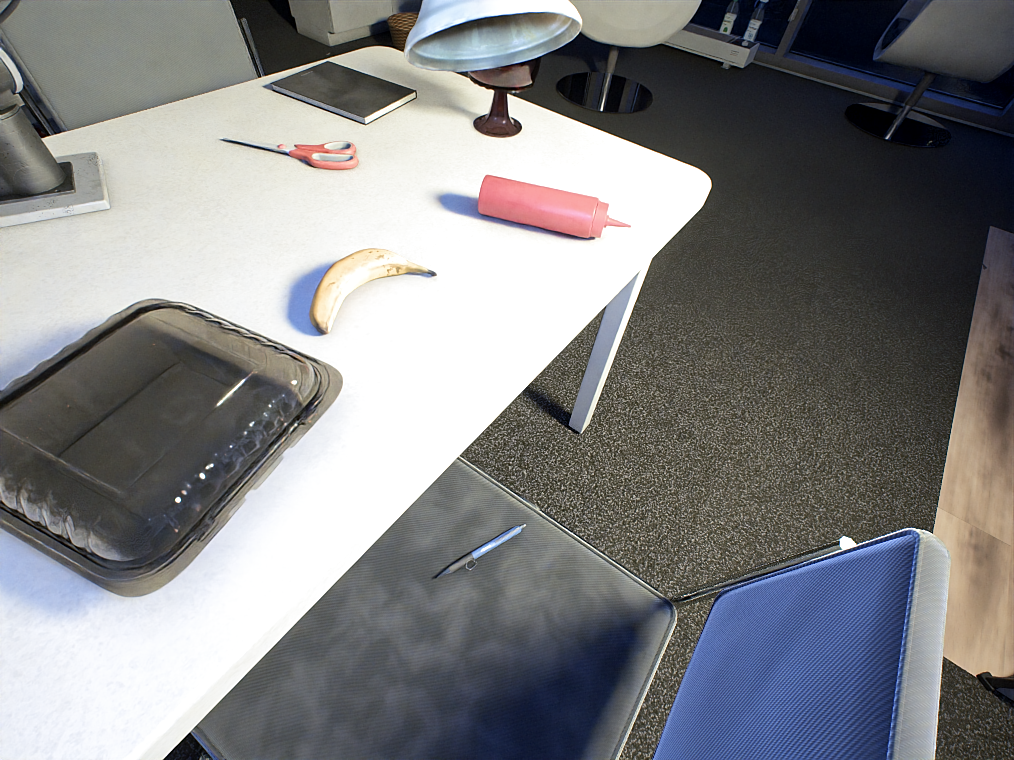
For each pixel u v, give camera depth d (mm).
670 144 2545
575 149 831
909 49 2465
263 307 537
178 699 313
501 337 537
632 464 1308
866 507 1282
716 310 1736
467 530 688
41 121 952
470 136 831
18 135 567
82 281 540
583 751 543
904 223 2214
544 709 564
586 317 591
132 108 1037
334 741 531
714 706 411
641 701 584
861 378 1578
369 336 522
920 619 308
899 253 2056
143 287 541
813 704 320
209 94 848
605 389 1466
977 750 966
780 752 318
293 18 3278
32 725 300
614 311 1005
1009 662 1072
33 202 600
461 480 740
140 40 1007
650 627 630
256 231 620
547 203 633
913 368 1626
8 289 523
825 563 418
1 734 297
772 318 1732
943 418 1498
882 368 1615
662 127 2669
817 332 1703
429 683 576
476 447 1303
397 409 465
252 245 602
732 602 506
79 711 306
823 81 3279
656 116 2754
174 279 553
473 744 543
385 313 546
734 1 3360
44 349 478
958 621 1118
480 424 481
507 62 263
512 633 611
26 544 364
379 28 3224
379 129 820
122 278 548
